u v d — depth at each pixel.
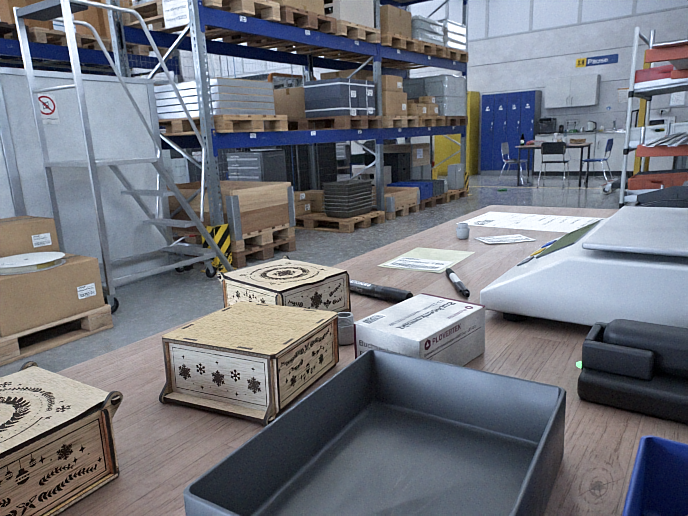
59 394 0.366
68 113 3.777
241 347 0.423
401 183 8.012
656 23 10.543
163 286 4.133
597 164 11.076
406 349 0.450
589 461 0.355
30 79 3.454
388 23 6.458
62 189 3.789
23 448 0.310
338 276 0.646
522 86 12.169
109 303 3.490
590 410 0.417
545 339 0.557
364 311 0.669
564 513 0.309
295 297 0.599
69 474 0.335
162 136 4.647
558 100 11.509
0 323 2.757
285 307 0.528
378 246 5.235
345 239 5.661
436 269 0.849
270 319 0.492
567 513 0.309
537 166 11.763
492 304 0.610
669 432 0.385
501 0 12.100
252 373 0.421
